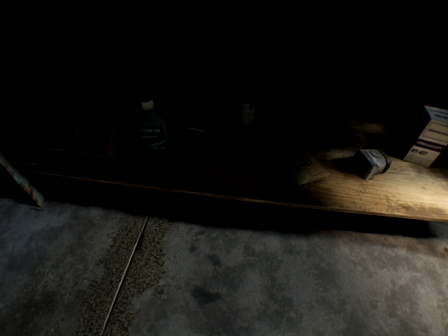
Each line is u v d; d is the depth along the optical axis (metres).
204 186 0.731
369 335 0.575
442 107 0.851
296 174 0.719
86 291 0.684
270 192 0.708
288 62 0.946
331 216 0.867
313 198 0.687
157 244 0.803
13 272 0.716
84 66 1.109
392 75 0.886
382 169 0.711
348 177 0.745
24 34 1.009
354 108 1.038
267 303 0.658
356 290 0.668
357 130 0.933
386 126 0.957
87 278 0.714
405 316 0.599
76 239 0.815
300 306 0.647
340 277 0.701
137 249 0.790
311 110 1.091
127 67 1.083
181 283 0.707
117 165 0.807
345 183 0.726
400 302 0.629
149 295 0.681
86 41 1.009
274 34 0.873
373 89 0.951
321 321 0.614
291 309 0.643
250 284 0.701
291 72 0.974
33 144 1.236
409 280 0.673
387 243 0.774
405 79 0.887
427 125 0.674
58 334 0.591
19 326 0.598
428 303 0.616
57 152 0.833
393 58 0.836
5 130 1.036
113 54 1.043
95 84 1.181
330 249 0.772
